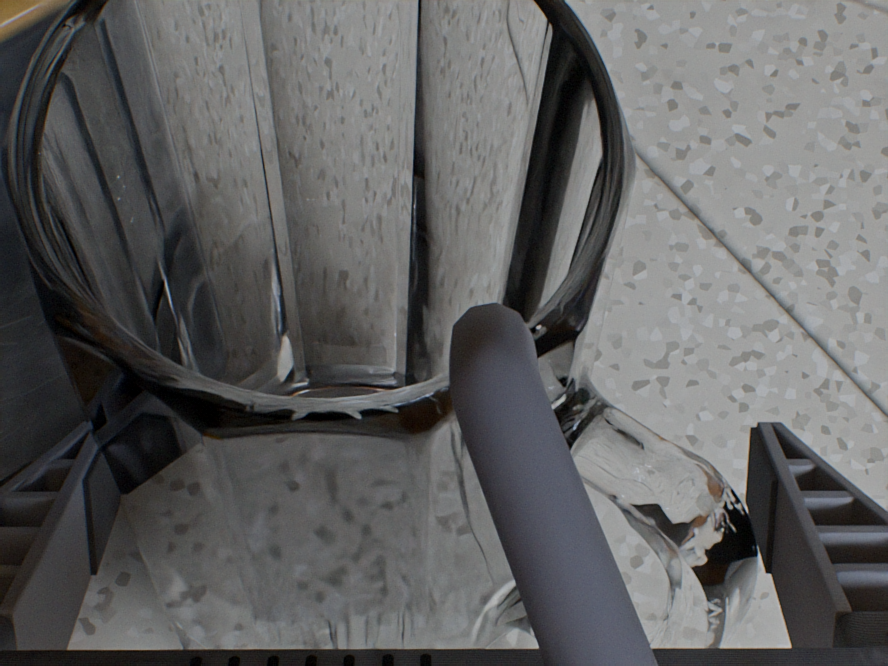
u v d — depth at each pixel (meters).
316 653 0.215
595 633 0.099
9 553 0.261
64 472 0.284
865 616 0.238
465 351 0.116
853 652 0.217
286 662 0.214
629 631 0.099
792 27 0.477
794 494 0.275
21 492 0.274
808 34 0.476
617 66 0.470
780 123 0.467
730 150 0.463
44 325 0.344
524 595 0.104
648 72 0.470
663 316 0.446
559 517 0.104
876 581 0.252
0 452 0.375
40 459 0.285
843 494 0.276
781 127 0.466
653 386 0.440
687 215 0.456
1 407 0.360
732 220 0.456
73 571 0.273
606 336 0.444
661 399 0.439
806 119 0.467
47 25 0.273
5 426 0.367
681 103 0.467
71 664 0.213
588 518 0.105
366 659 0.214
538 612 0.101
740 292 0.449
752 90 0.469
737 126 0.466
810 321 0.448
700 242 0.454
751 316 0.447
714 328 0.446
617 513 0.428
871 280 0.452
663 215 0.456
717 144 0.463
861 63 0.474
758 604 0.422
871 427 0.439
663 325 0.445
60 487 0.285
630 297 0.448
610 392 0.439
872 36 0.477
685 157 0.462
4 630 0.234
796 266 0.453
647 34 0.474
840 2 0.480
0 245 0.313
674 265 0.451
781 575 0.280
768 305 0.449
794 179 0.461
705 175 0.460
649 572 0.424
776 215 0.457
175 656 0.215
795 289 0.451
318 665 0.213
